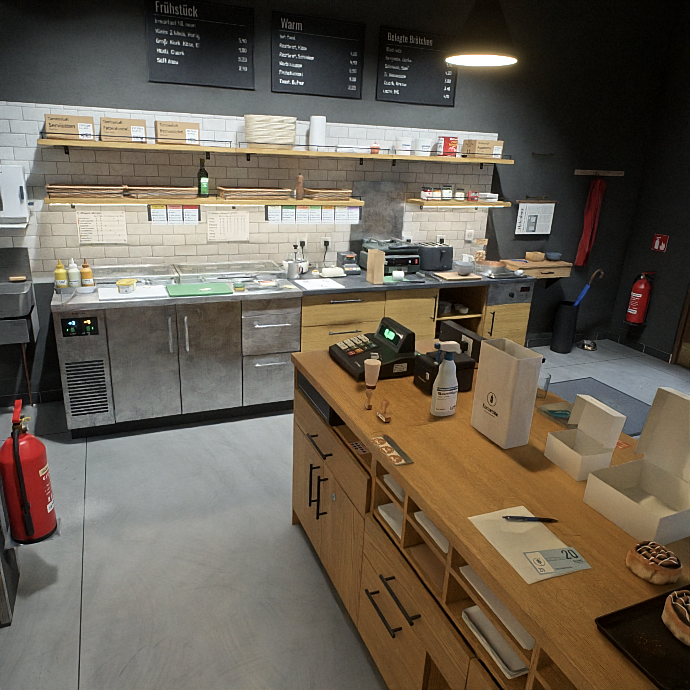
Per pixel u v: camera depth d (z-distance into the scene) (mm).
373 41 4000
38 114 3379
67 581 2367
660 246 5268
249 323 3586
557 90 4714
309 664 2038
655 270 5342
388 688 1960
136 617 2204
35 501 2096
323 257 4389
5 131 3344
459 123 4465
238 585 2388
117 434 3563
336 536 2191
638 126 5169
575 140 4949
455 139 4276
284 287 3699
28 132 3389
